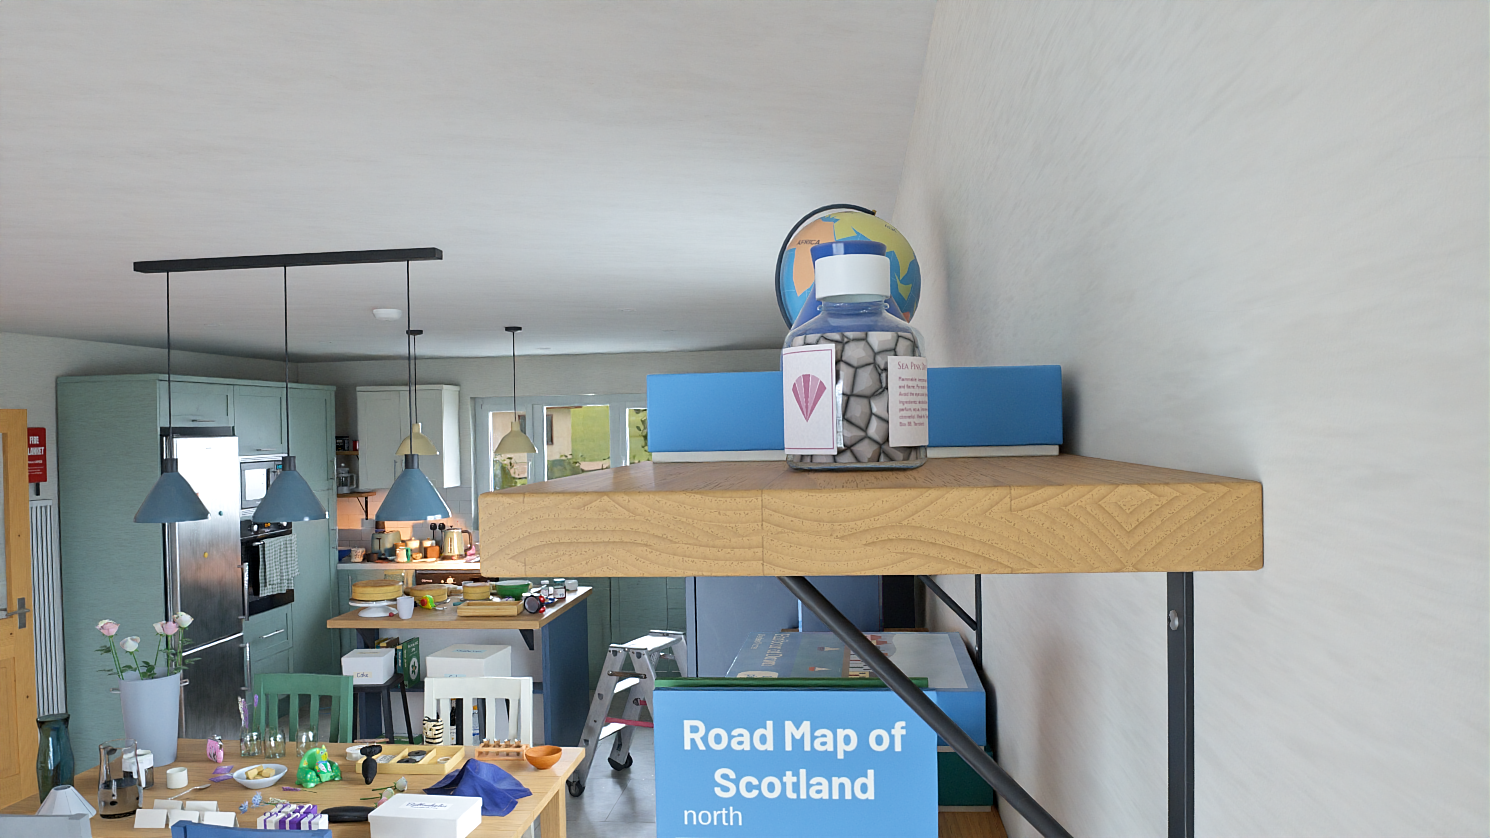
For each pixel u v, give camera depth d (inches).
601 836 185.20
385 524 317.41
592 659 288.11
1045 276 26.42
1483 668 8.11
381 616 208.24
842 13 55.24
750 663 41.57
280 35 56.03
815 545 13.12
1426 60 8.73
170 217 102.03
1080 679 23.17
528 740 152.24
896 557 13.02
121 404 216.69
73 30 53.93
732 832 18.87
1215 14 13.80
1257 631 12.88
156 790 124.96
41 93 63.67
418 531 316.43
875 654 16.06
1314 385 11.16
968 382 22.72
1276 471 12.23
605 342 268.72
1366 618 10.06
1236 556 12.63
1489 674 8.03
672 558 13.29
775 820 18.79
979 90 38.12
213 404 236.47
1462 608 8.41
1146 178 17.30
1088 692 22.38
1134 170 18.01
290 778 129.49
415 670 219.01
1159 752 17.14
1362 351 10.06
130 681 132.14
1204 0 14.20
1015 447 22.73
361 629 209.00
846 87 67.68
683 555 13.27
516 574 13.49
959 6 43.68
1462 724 8.40
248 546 247.38
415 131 75.29
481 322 211.62
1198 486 12.68
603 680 203.89
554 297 173.91
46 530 210.75
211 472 230.69
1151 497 12.72
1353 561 10.33
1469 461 8.29
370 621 204.37
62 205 94.94
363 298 169.00
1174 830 15.82
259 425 255.43
